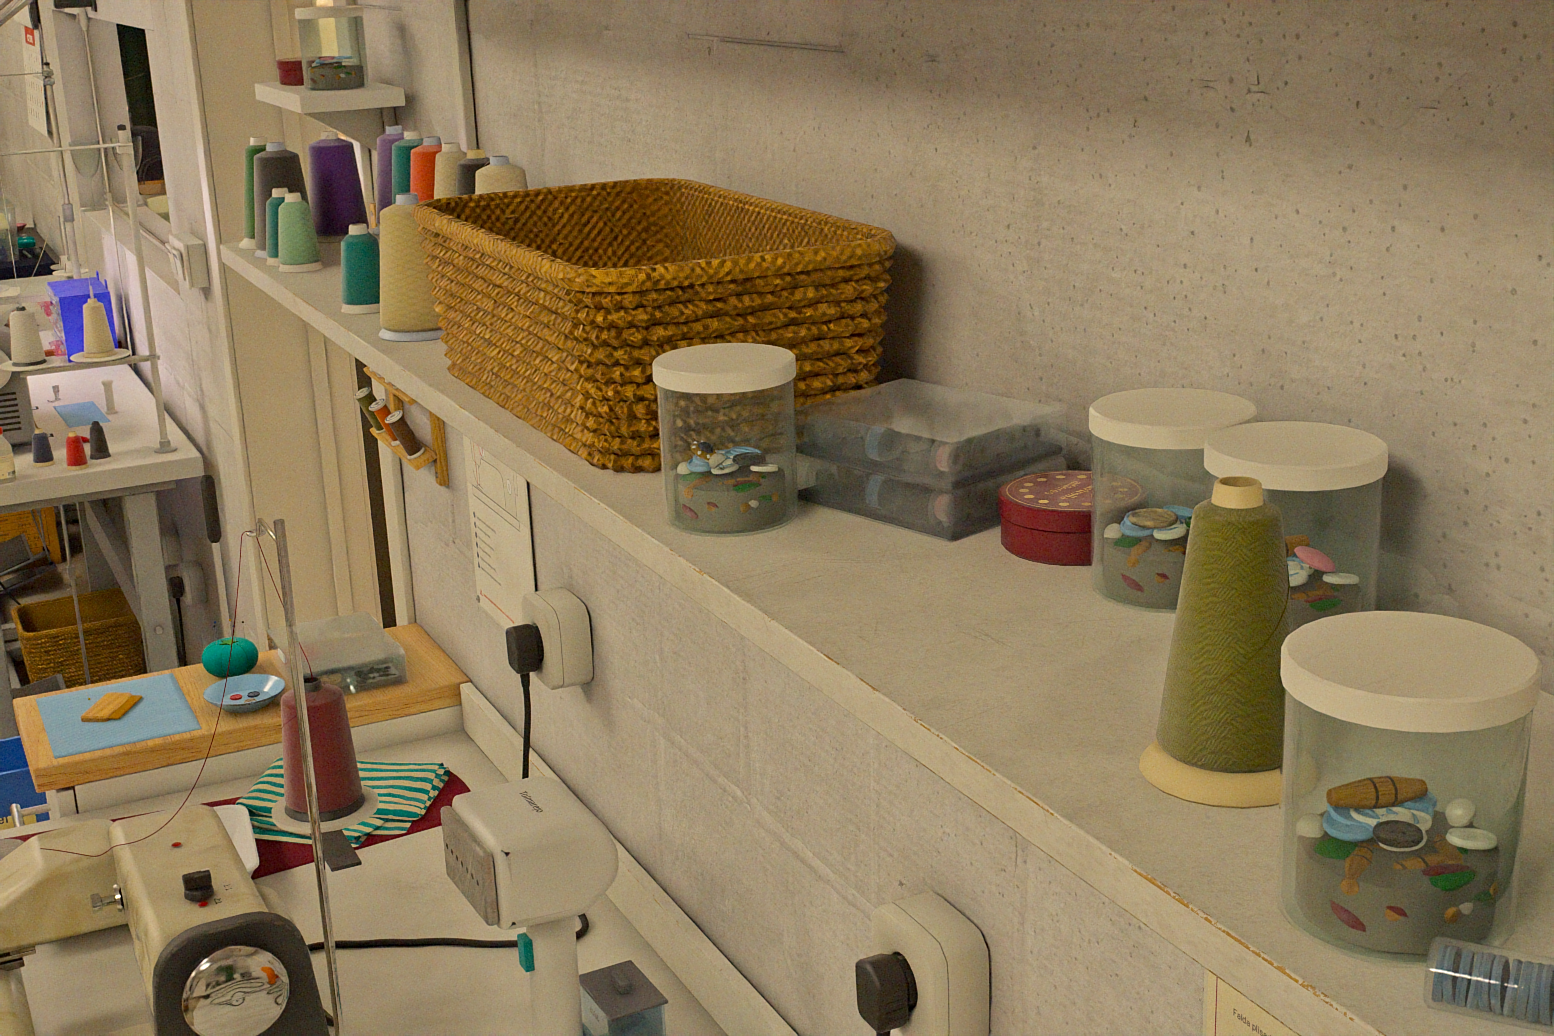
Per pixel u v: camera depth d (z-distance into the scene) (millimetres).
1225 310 931
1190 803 683
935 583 916
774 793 1537
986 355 1136
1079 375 1053
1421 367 820
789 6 1291
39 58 5486
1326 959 579
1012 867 1208
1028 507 932
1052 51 1023
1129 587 876
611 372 1092
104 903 1536
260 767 2239
